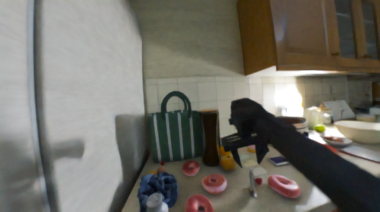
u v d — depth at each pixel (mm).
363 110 900
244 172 416
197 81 789
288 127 135
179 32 777
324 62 615
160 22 753
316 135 674
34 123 141
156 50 749
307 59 587
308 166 85
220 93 818
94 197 223
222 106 821
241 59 862
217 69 825
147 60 738
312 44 598
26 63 130
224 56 836
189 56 789
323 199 258
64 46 184
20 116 121
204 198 291
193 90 784
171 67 767
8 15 112
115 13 367
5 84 110
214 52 822
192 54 793
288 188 288
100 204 236
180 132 552
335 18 643
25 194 117
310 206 246
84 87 230
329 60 624
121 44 415
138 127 559
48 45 157
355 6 690
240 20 830
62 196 159
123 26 432
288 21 565
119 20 397
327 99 1040
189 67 789
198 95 790
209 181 361
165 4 758
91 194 216
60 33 176
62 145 171
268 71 712
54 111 163
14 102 116
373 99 1112
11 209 103
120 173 341
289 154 106
